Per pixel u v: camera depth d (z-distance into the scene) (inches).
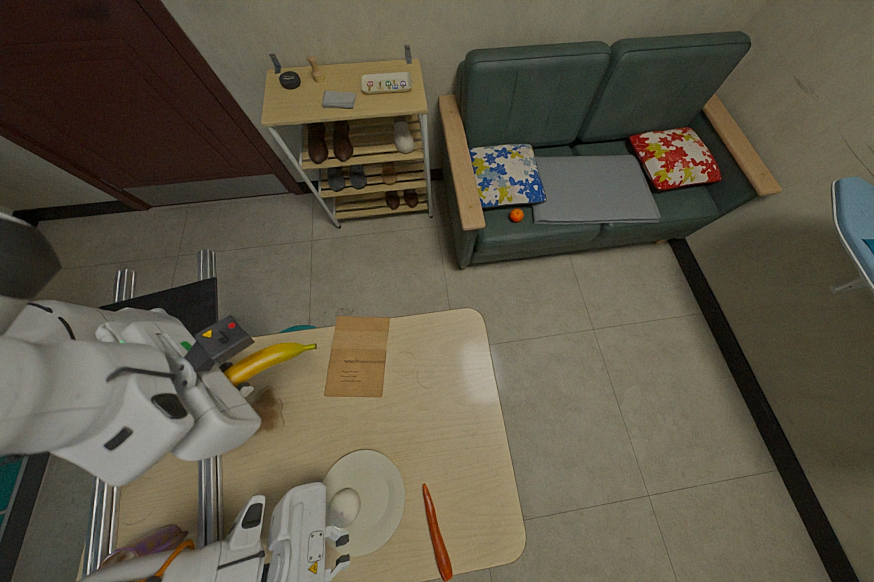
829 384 42.08
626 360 56.22
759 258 48.83
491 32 42.02
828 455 43.25
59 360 7.78
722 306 56.15
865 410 38.81
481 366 27.25
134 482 23.30
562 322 58.72
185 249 62.75
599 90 45.40
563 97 44.32
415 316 28.88
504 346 56.66
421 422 25.38
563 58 39.62
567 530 46.17
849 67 36.27
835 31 37.03
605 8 41.25
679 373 55.55
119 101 43.32
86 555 20.66
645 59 41.16
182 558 12.51
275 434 24.78
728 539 46.23
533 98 43.75
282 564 14.64
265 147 54.46
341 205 63.22
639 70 42.36
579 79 42.22
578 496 47.88
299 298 59.28
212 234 64.25
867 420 38.75
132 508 22.67
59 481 46.98
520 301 60.16
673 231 52.53
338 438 24.78
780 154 44.22
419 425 25.29
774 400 49.39
